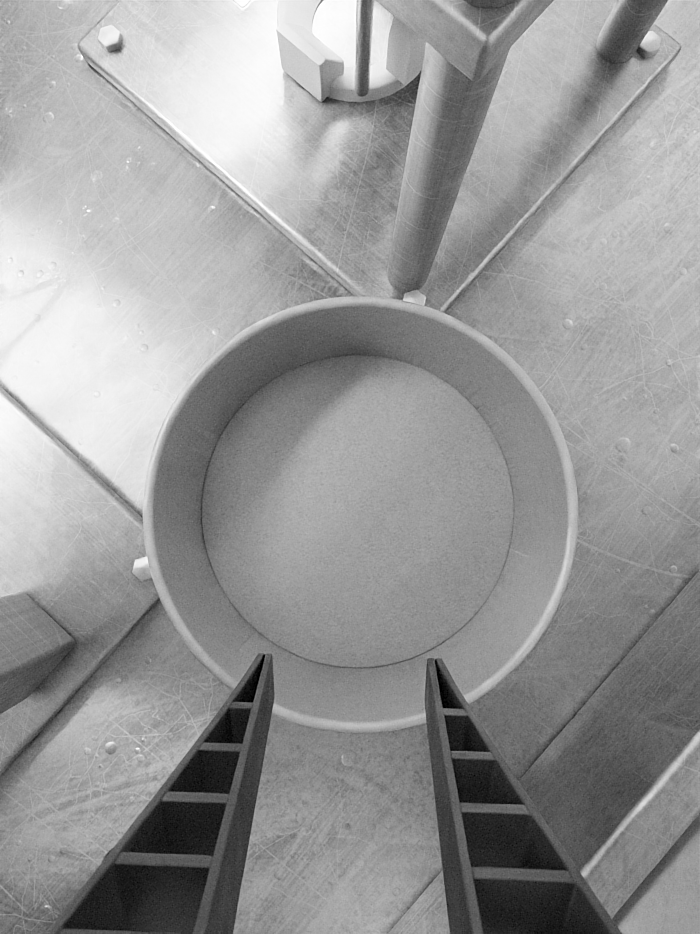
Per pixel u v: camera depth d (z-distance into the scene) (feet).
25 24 1.085
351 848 0.979
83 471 0.990
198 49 1.036
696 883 0.854
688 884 0.863
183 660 1.003
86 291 1.049
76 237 1.056
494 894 0.344
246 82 1.031
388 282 1.004
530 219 1.049
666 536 1.008
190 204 1.058
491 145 1.018
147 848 0.381
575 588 1.004
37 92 1.076
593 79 1.025
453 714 0.464
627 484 1.015
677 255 1.042
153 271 1.050
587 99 1.022
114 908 0.355
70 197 1.061
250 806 0.437
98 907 0.340
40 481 0.987
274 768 0.989
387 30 1.035
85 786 0.991
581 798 0.822
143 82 1.033
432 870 0.975
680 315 1.034
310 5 1.029
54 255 1.054
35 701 0.962
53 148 1.068
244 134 1.025
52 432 1.032
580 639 0.998
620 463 1.018
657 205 1.048
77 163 1.065
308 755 0.990
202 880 0.350
